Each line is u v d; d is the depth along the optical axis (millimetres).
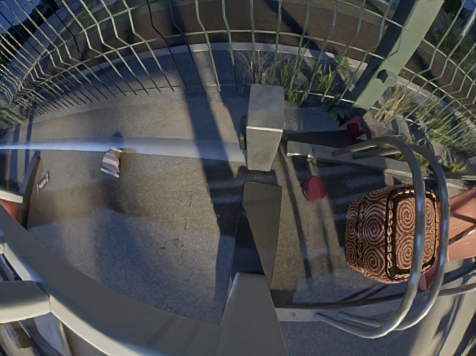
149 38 757
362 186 434
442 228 121
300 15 689
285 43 621
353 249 339
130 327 109
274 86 289
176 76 613
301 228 431
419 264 115
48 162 616
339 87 523
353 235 347
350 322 337
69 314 96
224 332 134
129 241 473
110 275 452
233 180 483
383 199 263
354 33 624
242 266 379
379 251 242
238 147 500
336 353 311
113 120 600
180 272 436
